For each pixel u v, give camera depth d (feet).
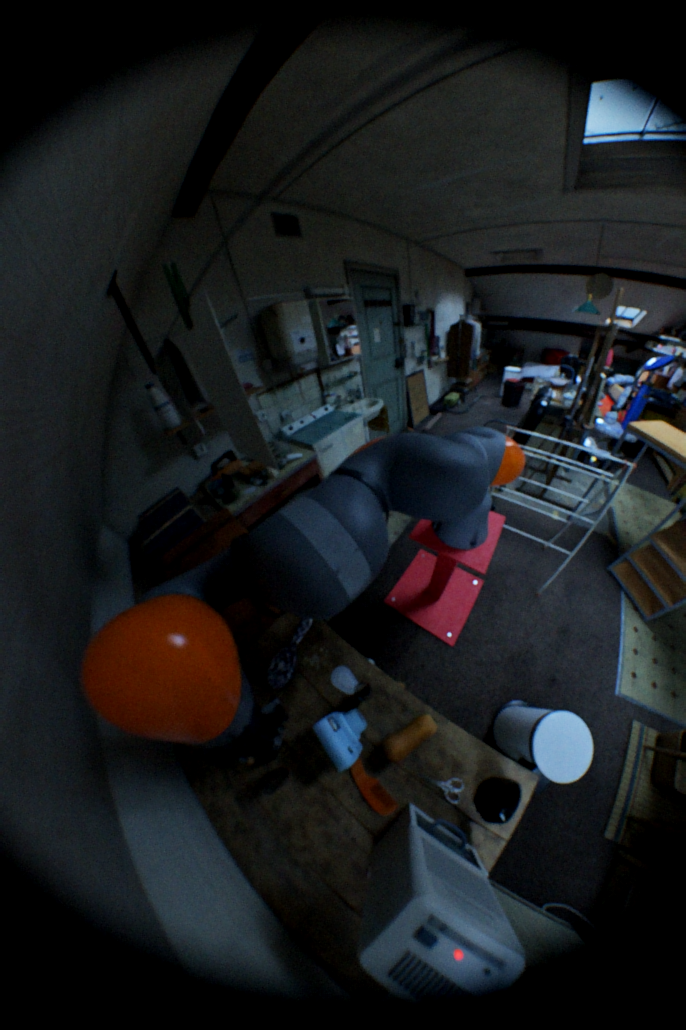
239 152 1.197
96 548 2.201
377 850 0.591
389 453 0.960
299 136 1.158
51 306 0.396
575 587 3.726
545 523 5.127
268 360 4.198
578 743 1.296
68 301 0.502
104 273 0.742
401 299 6.445
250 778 1.010
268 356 4.241
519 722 1.969
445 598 4.329
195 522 2.816
